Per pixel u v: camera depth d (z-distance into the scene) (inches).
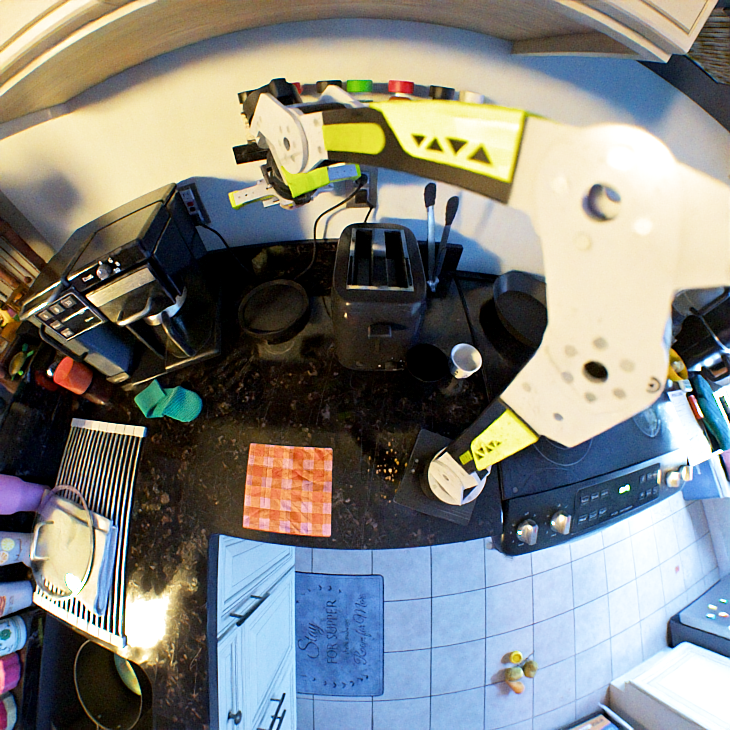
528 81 9.21
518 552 14.16
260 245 22.88
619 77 6.88
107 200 14.96
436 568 39.54
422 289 14.82
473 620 33.17
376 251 16.53
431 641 31.53
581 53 4.36
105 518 12.28
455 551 41.12
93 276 9.62
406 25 7.46
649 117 8.12
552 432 4.60
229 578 16.12
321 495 15.78
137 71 7.32
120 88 7.80
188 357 19.53
